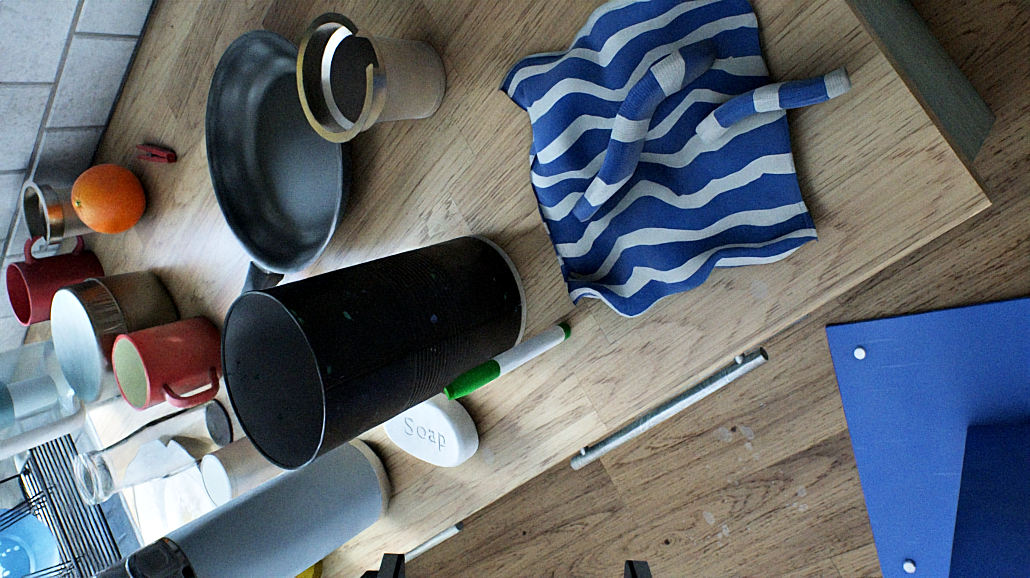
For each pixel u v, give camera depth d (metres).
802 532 1.361
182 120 0.776
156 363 0.741
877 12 0.512
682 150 0.418
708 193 0.414
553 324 0.517
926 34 0.895
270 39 0.599
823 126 0.382
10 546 1.224
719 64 0.399
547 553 1.778
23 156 0.841
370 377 0.401
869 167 0.372
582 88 0.442
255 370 0.450
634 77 0.425
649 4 0.403
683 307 0.451
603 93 0.439
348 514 0.617
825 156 0.384
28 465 1.279
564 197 0.473
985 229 1.092
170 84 0.778
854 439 1.258
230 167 0.696
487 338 0.494
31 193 0.866
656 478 1.540
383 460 0.669
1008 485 0.936
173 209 0.824
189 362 0.771
